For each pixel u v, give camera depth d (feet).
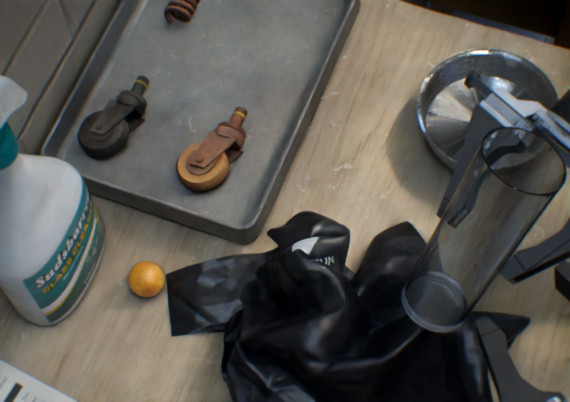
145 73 3.549
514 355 3.120
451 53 3.538
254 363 3.039
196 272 3.235
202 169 3.315
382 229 3.299
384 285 3.136
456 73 3.422
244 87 3.509
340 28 3.460
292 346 2.934
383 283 3.134
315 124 3.457
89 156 3.435
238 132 3.352
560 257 2.709
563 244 2.636
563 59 3.509
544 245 2.652
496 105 2.755
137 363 3.166
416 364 2.978
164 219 3.348
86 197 3.067
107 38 3.512
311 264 2.970
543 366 3.103
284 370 3.036
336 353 2.962
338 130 3.444
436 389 2.953
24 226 2.830
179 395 3.121
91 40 3.554
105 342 3.196
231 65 3.545
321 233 3.087
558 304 3.175
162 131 3.459
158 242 3.318
